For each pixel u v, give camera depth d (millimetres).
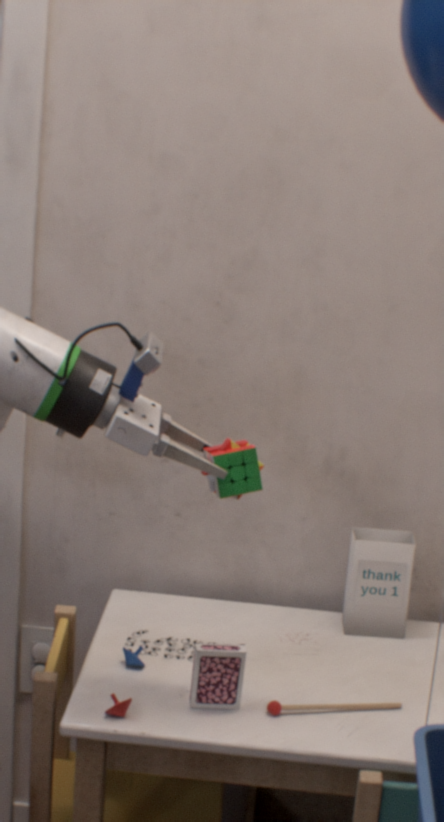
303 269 2452
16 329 2045
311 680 2360
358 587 2490
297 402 2525
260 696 2300
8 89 2385
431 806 1358
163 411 2550
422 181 2389
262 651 2441
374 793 2057
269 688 2326
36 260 2485
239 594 2644
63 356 2054
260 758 2203
